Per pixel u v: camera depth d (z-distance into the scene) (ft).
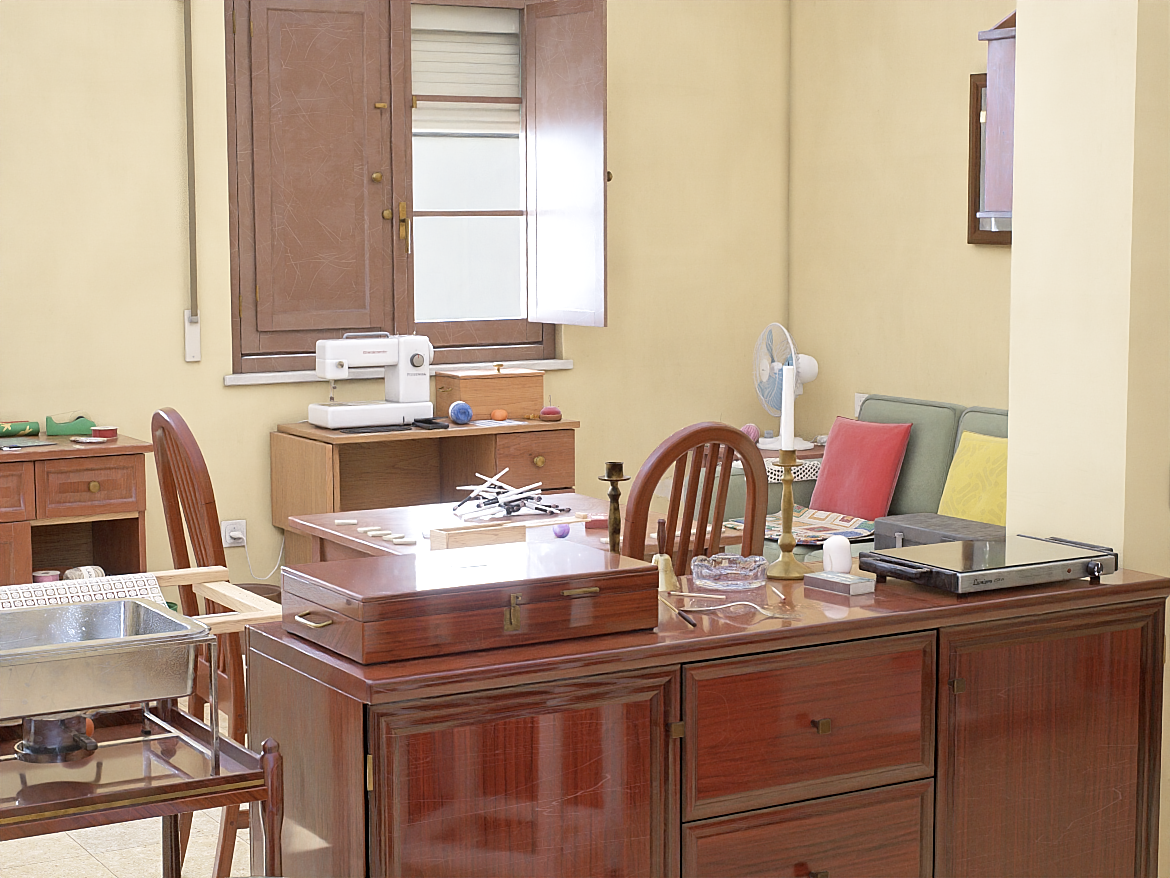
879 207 23.346
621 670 9.681
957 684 10.677
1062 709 11.243
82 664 8.619
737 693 10.091
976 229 21.863
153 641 8.723
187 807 8.642
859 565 11.508
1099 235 11.940
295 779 9.816
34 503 18.877
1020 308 12.541
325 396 21.965
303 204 21.755
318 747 9.552
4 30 19.886
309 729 9.631
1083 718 11.330
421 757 9.249
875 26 23.211
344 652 9.475
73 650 8.549
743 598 10.920
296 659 9.723
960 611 10.704
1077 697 11.292
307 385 21.848
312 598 9.758
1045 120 12.259
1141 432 11.915
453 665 9.345
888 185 23.186
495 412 21.824
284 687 9.864
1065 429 12.274
